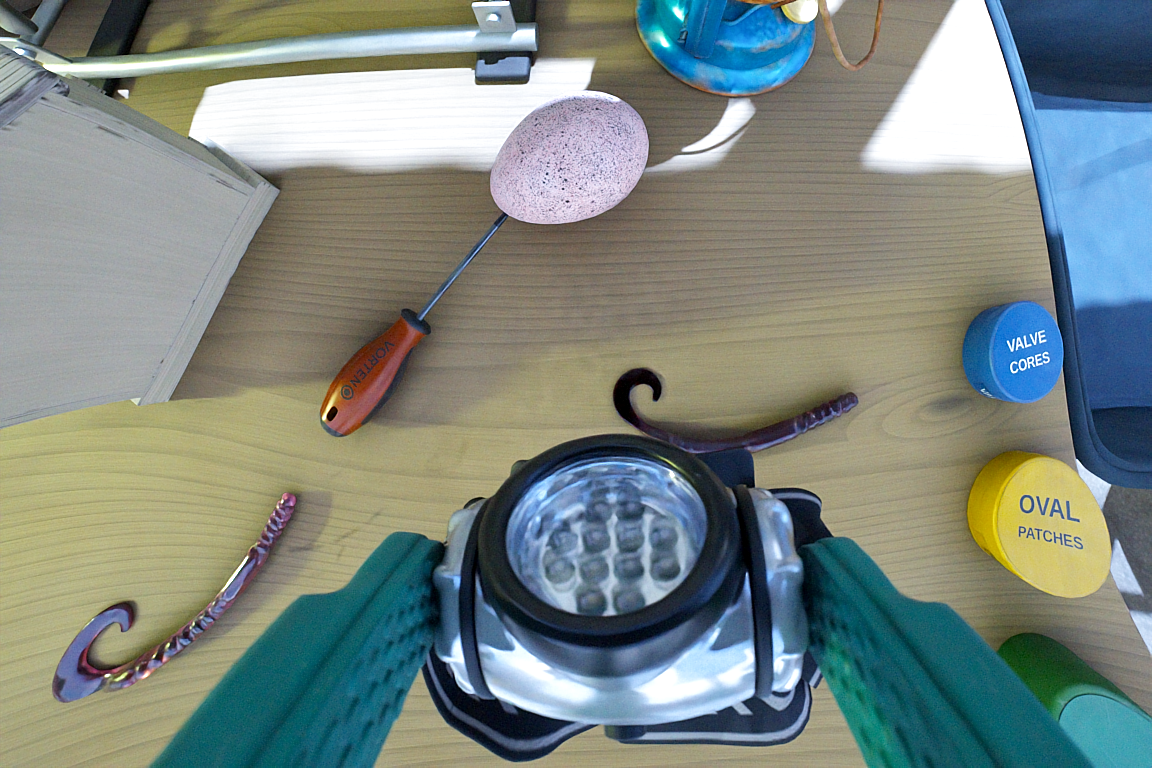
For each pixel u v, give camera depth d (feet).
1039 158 1.264
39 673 0.625
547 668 0.195
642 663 0.175
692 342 0.803
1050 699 0.576
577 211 0.738
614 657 0.172
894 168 0.900
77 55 0.963
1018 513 0.640
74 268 0.510
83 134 0.464
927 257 0.848
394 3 0.994
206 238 0.718
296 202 0.861
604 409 0.769
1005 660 0.626
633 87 0.939
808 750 0.598
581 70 0.948
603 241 0.852
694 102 0.931
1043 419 0.751
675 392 0.779
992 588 0.664
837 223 0.866
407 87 0.934
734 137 0.912
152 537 0.666
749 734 0.314
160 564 0.655
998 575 0.670
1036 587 0.609
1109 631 0.652
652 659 0.176
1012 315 0.731
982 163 0.907
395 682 0.182
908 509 0.711
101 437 0.711
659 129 0.914
